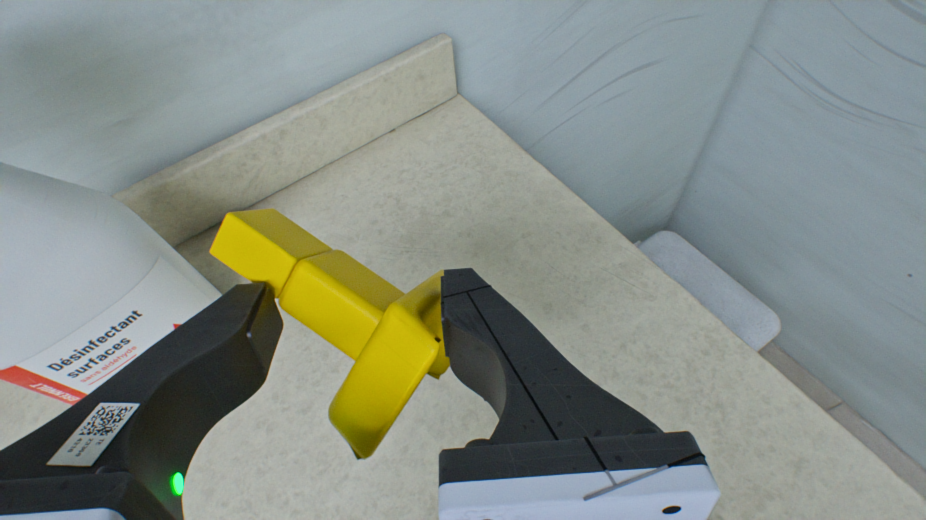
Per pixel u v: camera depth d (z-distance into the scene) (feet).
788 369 3.660
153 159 1.139
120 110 1.028
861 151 2.420
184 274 0.974
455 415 0.977
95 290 0.812
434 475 0.920
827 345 3.263
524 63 1.662
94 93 0.979
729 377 0.972
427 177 1.330
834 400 3.438
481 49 1.505
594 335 1.044
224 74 1.103
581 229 1.194
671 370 0.989
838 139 2.481
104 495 0.248
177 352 0.378
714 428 0.923
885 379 3.025
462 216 1.248
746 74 2.706
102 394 0.345
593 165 2.484
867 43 2.155
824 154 2.583
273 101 1.217
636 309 1.068
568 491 0.236
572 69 1.841
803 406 0.930
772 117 2.715
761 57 2.584
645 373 0.990
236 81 1.129
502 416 0.309
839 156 2.523
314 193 1.334
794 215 2.936
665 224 3.948
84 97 0.973
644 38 1.981
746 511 0.846
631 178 2.889
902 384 2.943
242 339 0.403
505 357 0.352
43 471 0.295
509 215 1.236
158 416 0.350
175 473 0.364
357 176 1.355
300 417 1.002
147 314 0.914
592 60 1.876
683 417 0.938
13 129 0.940
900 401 3.021
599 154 2.441
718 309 2.730
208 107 1.132
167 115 1.090
